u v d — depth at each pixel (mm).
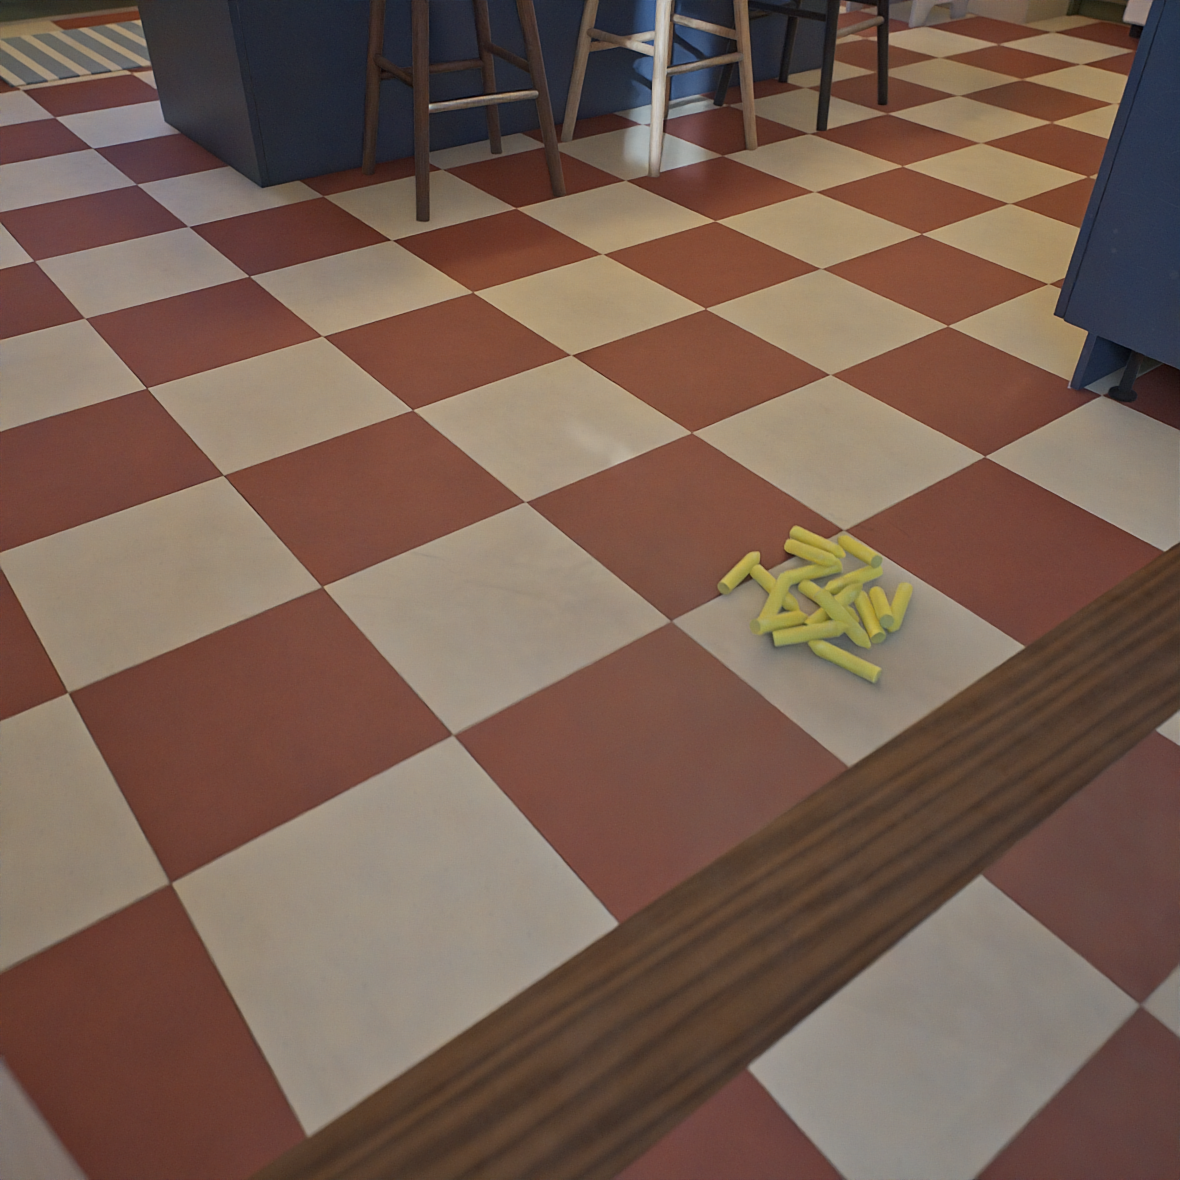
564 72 2678
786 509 1443
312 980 902
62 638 1225
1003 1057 860
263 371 1718
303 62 2272
